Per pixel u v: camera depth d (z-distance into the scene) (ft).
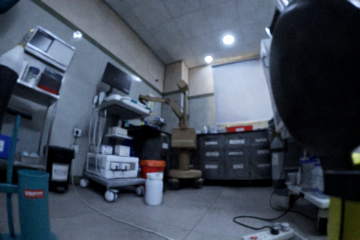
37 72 2.632
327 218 1.054
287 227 1.318
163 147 7.101
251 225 1.970
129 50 7.614
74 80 4.511
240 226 2.005
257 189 4.880
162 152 6.968
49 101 2.860
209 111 10.162
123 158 4.082
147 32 8.161
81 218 1.834
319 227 1.067
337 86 0.360
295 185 2.366
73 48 4.177
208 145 7.032
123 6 6.039
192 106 10.925
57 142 3.779
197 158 7.104
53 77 3.664
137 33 8.193
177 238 1.727
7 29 1.806
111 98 3.769
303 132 0.681
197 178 5.857
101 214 2.233
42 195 0.934
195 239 1.696
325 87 0.431
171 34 8.377
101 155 3.756
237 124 8.972
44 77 3.337
